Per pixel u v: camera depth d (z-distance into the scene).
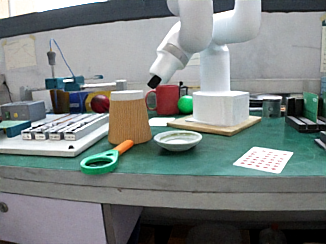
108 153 0.465
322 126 0.560
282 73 1.044
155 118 0.821
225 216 1.241
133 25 1.123
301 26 0.985
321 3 0.949
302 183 0.349
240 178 0.365
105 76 1.201
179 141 0.527
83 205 0.439
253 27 0.549
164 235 1.320
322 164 0.380
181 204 0.394
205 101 0.646
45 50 1.232
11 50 1.268
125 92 0.571
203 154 0.467
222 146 0.507
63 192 0.434
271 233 1.030
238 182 0.367
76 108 1.054
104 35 1.158
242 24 0.546
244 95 0.656
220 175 0.373
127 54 1.157
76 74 1.227
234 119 0.618
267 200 0.366
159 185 0.393
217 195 0.379
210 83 0.652
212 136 0.583
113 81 1.199
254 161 0.414
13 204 0.475
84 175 0.416
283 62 1.033
